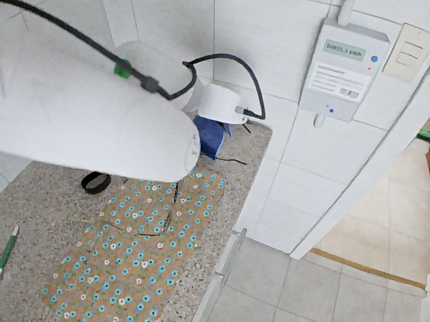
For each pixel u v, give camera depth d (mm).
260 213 1083
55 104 134
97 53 670
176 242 445
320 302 1101
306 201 872
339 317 1043
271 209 1018
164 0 543
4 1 141
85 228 458
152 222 471
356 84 439
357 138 589
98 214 478
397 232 1349
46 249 421
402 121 486
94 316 346
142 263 415
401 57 404
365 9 384
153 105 183
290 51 510
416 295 1069
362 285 1147
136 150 173
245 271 1217
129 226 463
